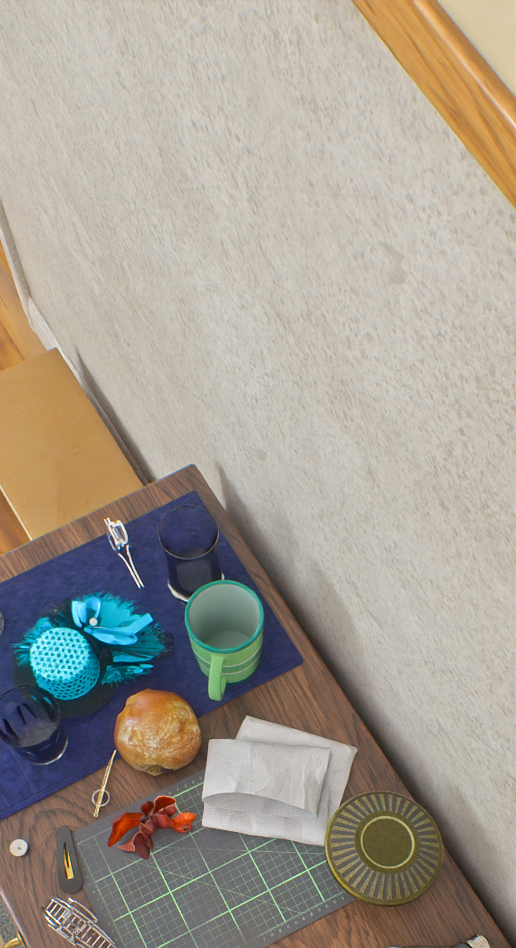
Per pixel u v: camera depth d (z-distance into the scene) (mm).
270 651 1207
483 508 721
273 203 794
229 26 729
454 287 622
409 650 1001
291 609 1335
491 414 652
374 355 760
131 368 1484
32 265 1774
